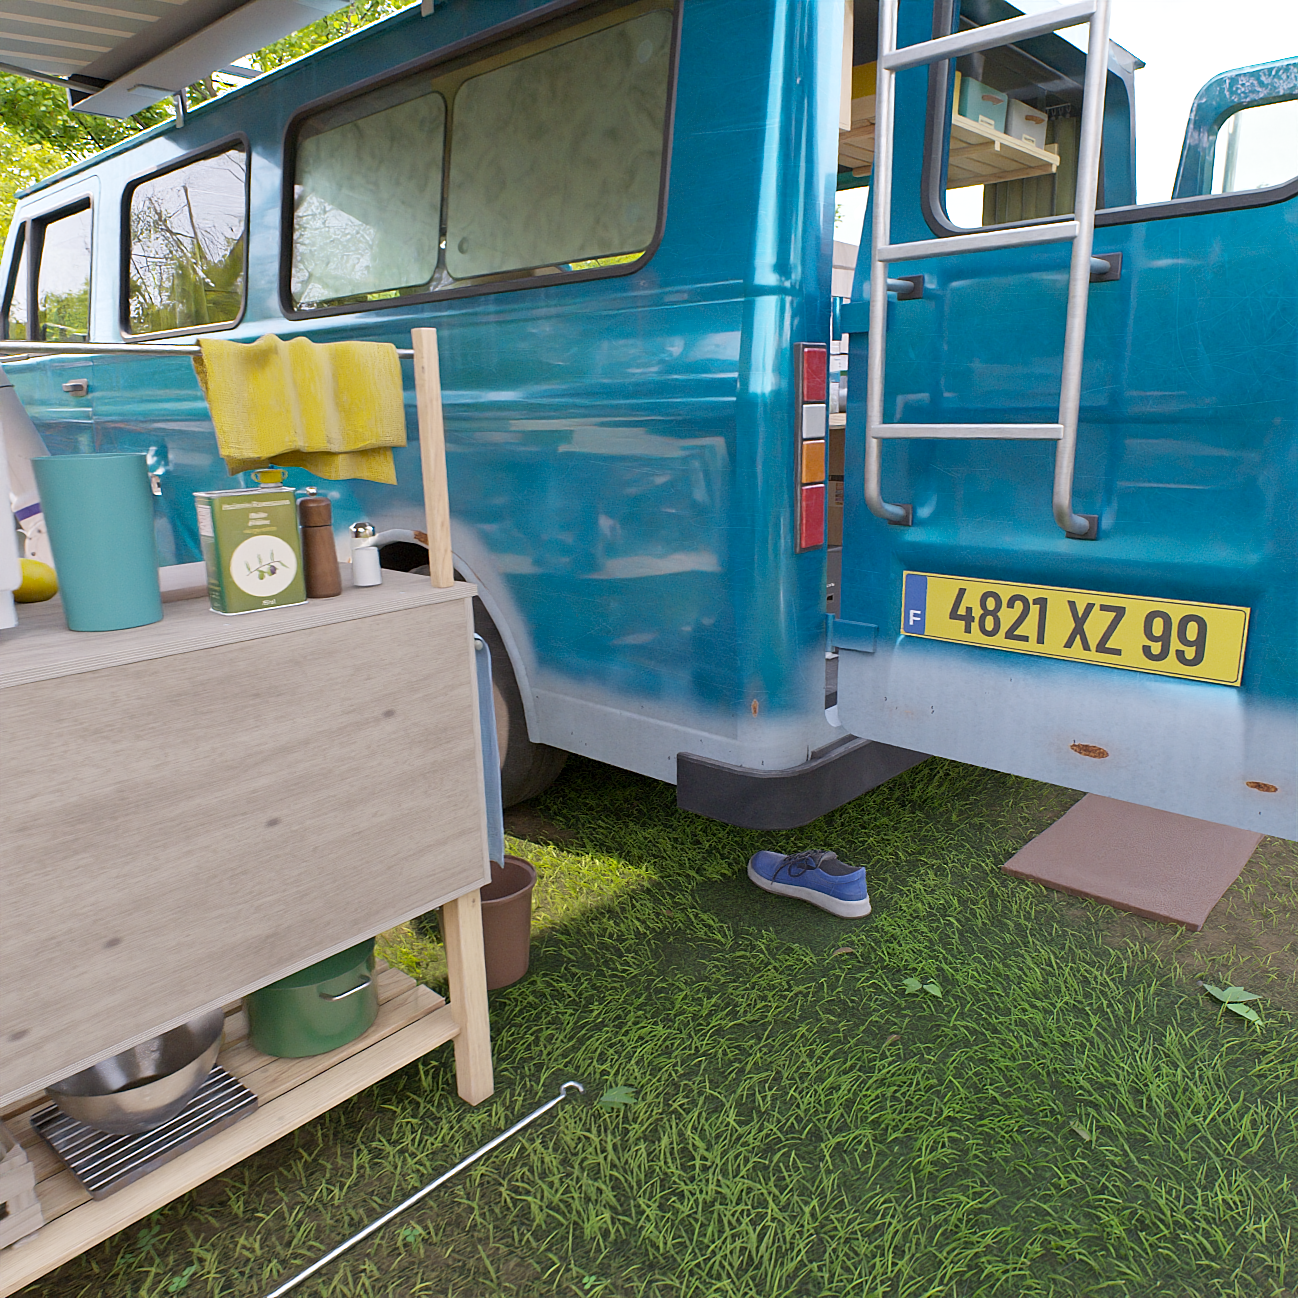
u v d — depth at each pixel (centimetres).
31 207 386.0
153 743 106.5
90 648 103.8
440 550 131.5
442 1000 156.9
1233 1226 127.2
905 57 141.4
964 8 202.0
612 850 237.6
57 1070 104.3
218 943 115.5
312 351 115.7
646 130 179.1
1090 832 237.9
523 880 190.8
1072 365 134.8
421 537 233.3
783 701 178.4
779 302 162.5
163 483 325.3
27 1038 101.6
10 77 1655.6
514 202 203.4
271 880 119.3
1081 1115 147.3
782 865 214.3
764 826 179.9
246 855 116.4
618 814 258.1
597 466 192.3
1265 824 138.9
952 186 282.2
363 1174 139.2
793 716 180.1
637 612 192.8
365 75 233.2
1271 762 136.9
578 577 201.9
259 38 249.4
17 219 396.8
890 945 191.2
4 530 101.5
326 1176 139.0
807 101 160.0
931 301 157.5
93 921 104.7
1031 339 148.0
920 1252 124.4
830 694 196.0
